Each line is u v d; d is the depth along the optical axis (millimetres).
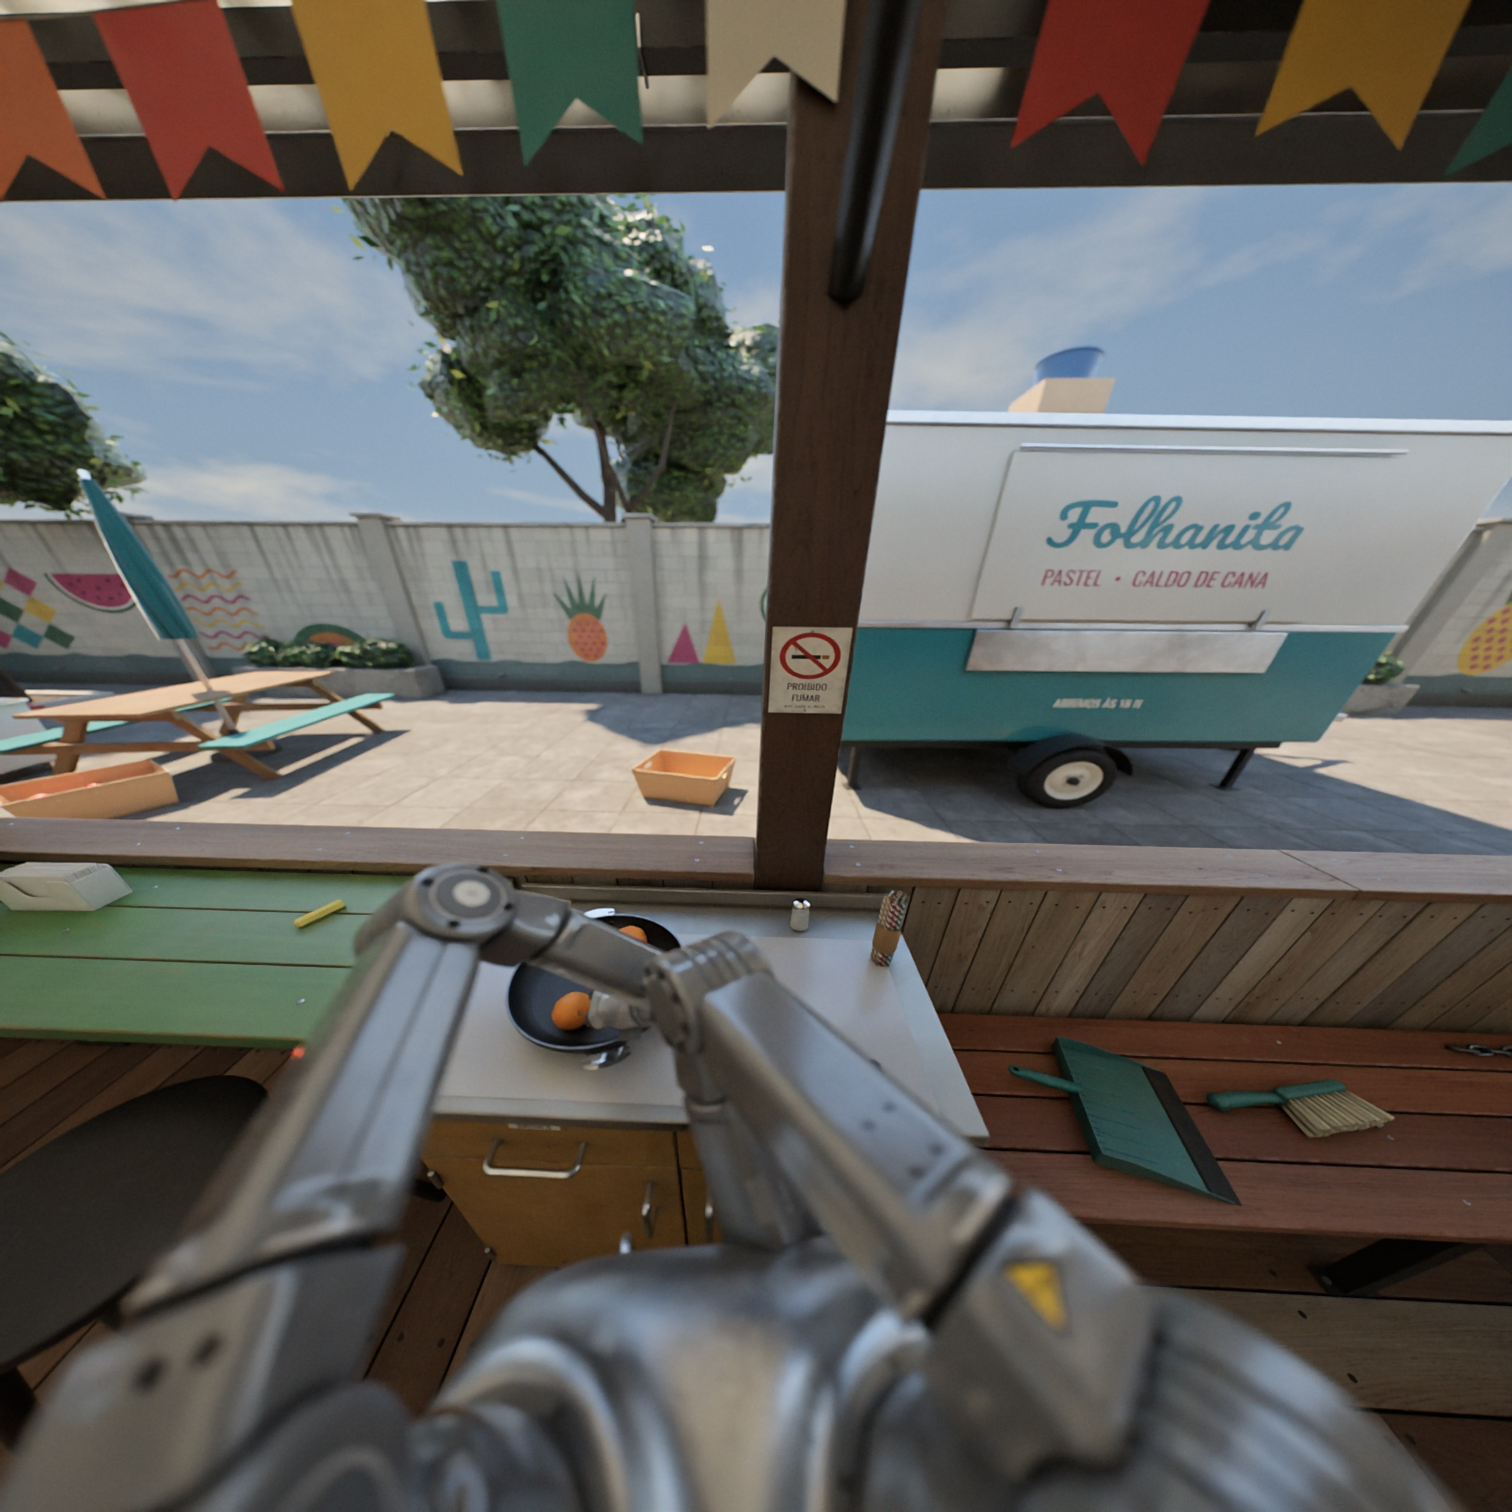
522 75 437
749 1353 270
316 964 743
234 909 870
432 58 433
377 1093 252
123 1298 511
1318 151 823
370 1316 196
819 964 802
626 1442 232
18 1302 497
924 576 2437
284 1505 143
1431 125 804
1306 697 2815
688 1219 744
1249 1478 145
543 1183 693
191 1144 641
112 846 1005
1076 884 916
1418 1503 146
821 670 723
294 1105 233
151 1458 145
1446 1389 799
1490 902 899
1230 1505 141
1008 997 1129
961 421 2092
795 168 467
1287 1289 914
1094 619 2538
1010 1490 183
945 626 2560
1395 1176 805
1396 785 3448
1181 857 1006
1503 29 622
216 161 878
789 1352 270
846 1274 309
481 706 5573
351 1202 211
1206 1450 151
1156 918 978
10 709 3255
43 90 448
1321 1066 994
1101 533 2324
